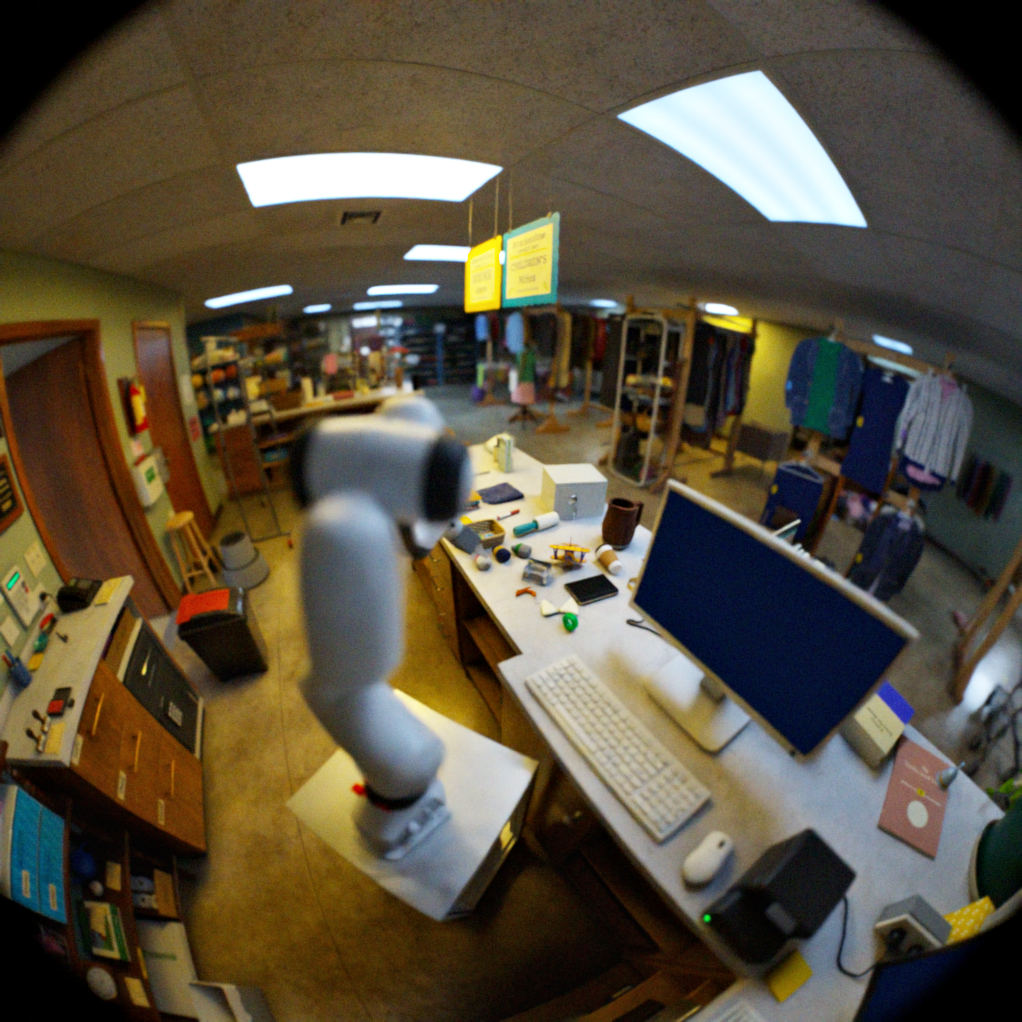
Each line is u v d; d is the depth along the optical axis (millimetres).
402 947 599
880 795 345
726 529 568
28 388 708
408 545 675
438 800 524
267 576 2359
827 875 207
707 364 3183
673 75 377
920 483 1436
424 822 516
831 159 447
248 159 644
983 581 2014
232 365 4826
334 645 301
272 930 514
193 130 338
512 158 1039
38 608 533
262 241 1618
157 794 601
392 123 690
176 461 2216
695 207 1289
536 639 945
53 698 379
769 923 200
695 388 3394
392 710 379
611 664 785
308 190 1095
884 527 1704
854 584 1972
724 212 1243
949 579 2186
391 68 397
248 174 757
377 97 522
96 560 1385
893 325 1889
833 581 396
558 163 1066
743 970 160
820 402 2017
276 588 2261
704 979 233
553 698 685
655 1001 250
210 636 1371
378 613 312
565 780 617
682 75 366
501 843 928
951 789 239
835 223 852
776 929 186
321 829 470
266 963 371
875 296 1476
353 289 4663
